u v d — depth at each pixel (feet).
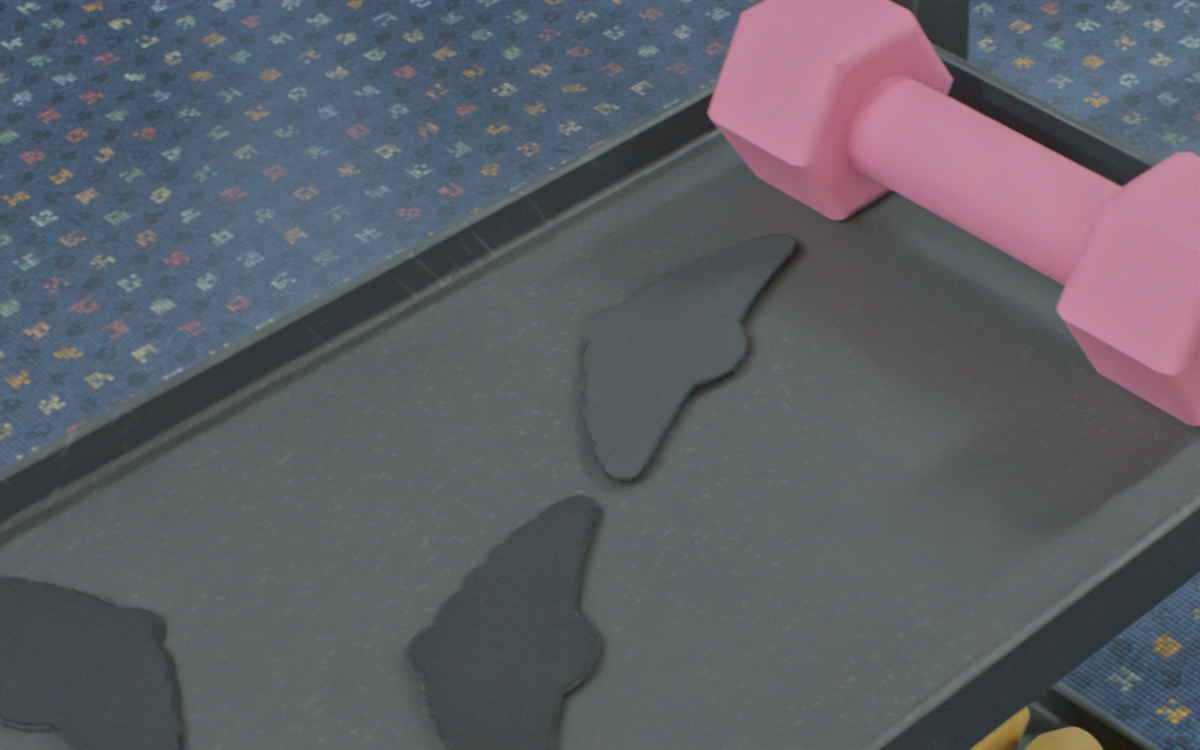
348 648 1.962
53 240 4.005
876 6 2.293
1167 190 2.078
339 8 4.492
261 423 2.160
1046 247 2.158
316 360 2.221
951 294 2.271
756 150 2.313
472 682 1.918
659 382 2.172
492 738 1.876
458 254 2.296
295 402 2.179
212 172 4.132
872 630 1.965
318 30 4.440
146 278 3.927
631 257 2.320
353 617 1.987
